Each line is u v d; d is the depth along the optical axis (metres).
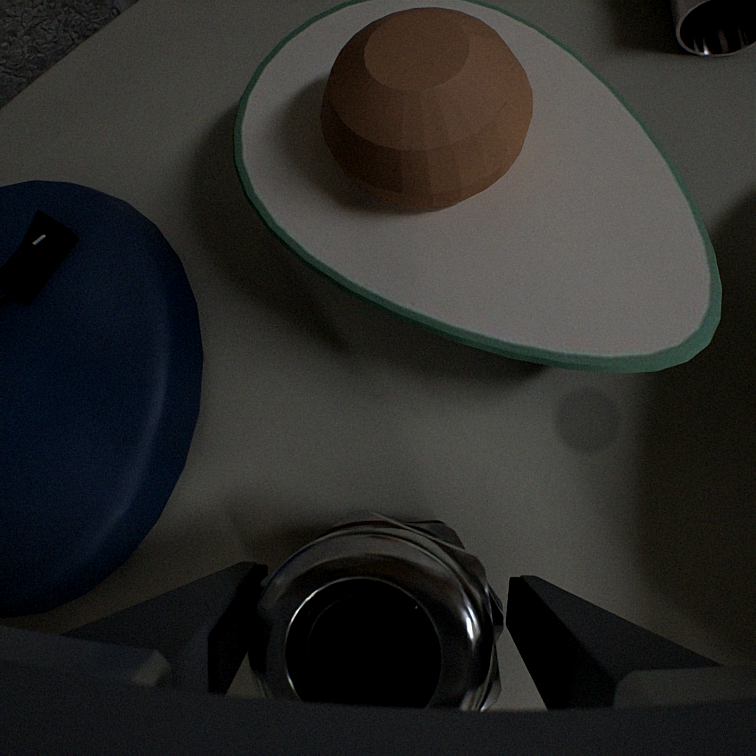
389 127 0.093
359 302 0.141
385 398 0.135
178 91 0.165
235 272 0.148
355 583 0.085
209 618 0.075
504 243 0.106
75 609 0.137
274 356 0.142
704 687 0.051
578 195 0.106
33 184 0.148
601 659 0.065
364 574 0.081
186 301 0.141
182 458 0.135
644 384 0.126
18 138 0.174
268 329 0.143
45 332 0.133
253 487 0.136
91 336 0.132
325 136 0.106
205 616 0.075
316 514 0.132
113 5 0.190
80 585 0.130
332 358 0.139
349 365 0.138
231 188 0.154
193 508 0.137
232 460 0.138
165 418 0.129
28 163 0.171
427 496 0.129
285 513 0.133
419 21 0.093
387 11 0.122
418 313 0.106
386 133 0.094
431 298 0.106
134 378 0.129
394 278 0.108
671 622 0.114
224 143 0.158
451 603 0.078
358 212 0.112
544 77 0.112
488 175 0.100
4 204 0.147
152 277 0.135
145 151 0.163
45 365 0.131
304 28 0.125
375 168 0.099
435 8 0.098
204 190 0.156
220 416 0.141
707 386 0.123
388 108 0.092
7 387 0.131
